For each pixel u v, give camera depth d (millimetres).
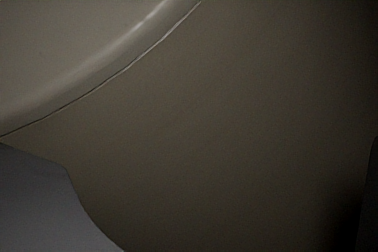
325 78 252
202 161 237
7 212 119
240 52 221
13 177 133
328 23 244
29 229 113
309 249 292
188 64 212
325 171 273
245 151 243
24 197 124
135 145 222
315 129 258
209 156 237
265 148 248
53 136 210
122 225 246
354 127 274
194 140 230
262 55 227
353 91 267
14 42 203
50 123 207
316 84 249
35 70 200
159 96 214
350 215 296
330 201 283
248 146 243
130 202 238
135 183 233
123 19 198
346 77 261
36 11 203
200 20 206
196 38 209
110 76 201
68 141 213
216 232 262
